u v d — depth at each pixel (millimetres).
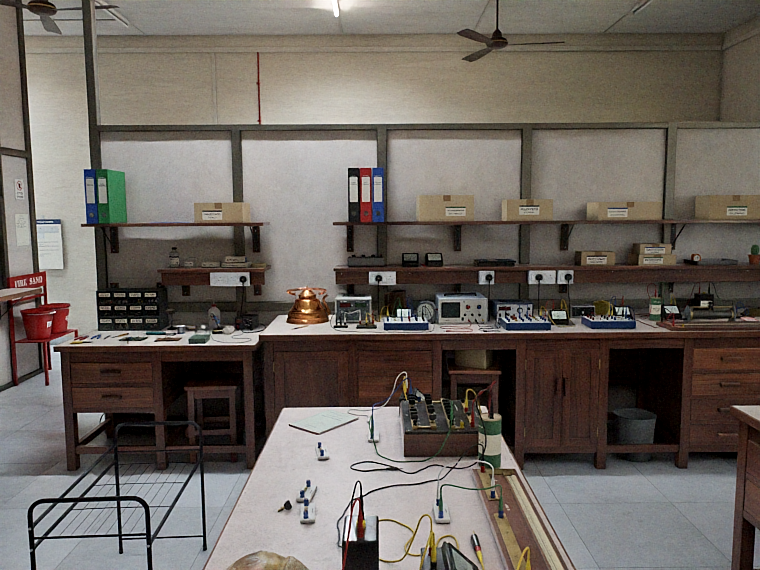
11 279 5537
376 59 7064
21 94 5811
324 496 1643
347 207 4236
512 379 3939
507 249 4275
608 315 3818
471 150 4202
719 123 4171
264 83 7083
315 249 4264
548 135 4195
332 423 2192
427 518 1522
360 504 1155
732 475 3622
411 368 3644
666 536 2946
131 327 4155
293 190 4221
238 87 7085
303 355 3632
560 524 3066
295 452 1947
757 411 2319
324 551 1376
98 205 3918
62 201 7206
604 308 4162
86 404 3703
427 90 7105
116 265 4265
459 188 4228
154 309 4106
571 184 4231
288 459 1892
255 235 4220
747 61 6615
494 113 7138
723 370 3660
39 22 6529
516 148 4202
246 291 4291
